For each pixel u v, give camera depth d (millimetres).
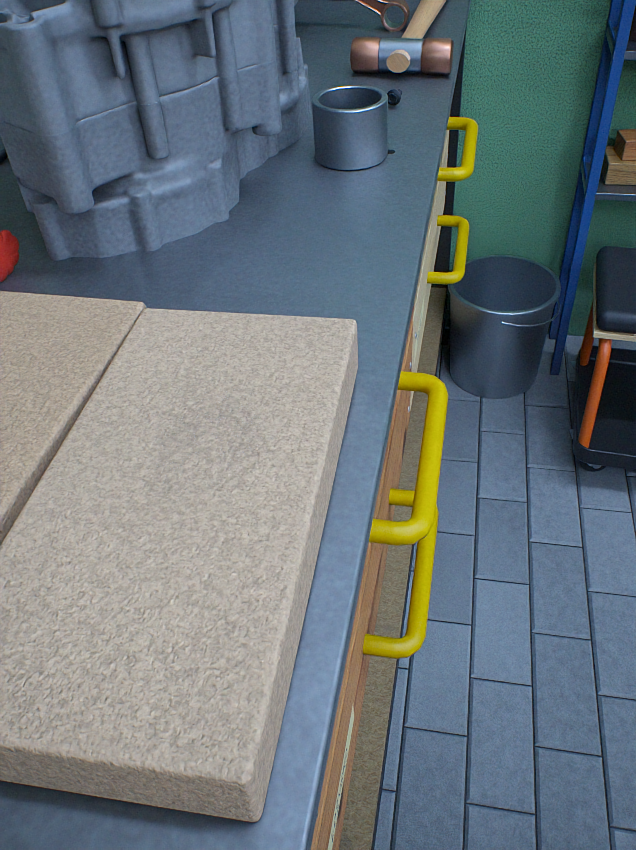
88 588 261
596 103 1496
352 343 363
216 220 525
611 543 1412
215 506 286
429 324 1690
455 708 1190
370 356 403
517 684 1220
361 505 325
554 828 1053
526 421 1676
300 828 230
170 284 468
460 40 804
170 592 258
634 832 1047
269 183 568
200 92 467
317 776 241
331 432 317
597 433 1504
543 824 1057
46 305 398
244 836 229
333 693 262
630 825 1051
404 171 571
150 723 224
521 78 1514
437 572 1384
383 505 612
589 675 1218
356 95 588
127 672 237
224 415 325
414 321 771
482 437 1641
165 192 486
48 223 481
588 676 1217
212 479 297
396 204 531
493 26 1461
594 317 1339
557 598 1330
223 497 290
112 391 342
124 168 467
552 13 1426
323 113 555
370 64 723
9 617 254
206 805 226
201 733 221
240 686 231
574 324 1873
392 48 712
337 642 276
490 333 1601
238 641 243
